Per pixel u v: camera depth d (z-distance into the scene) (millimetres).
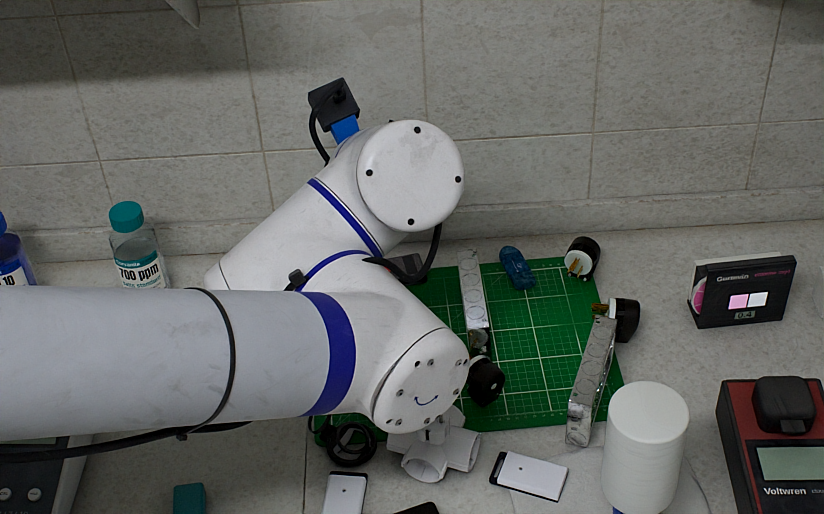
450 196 982
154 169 1410
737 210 1466
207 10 1259
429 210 978
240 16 1266
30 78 1313
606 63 1322
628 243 1466
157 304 751
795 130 1397
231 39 1285
